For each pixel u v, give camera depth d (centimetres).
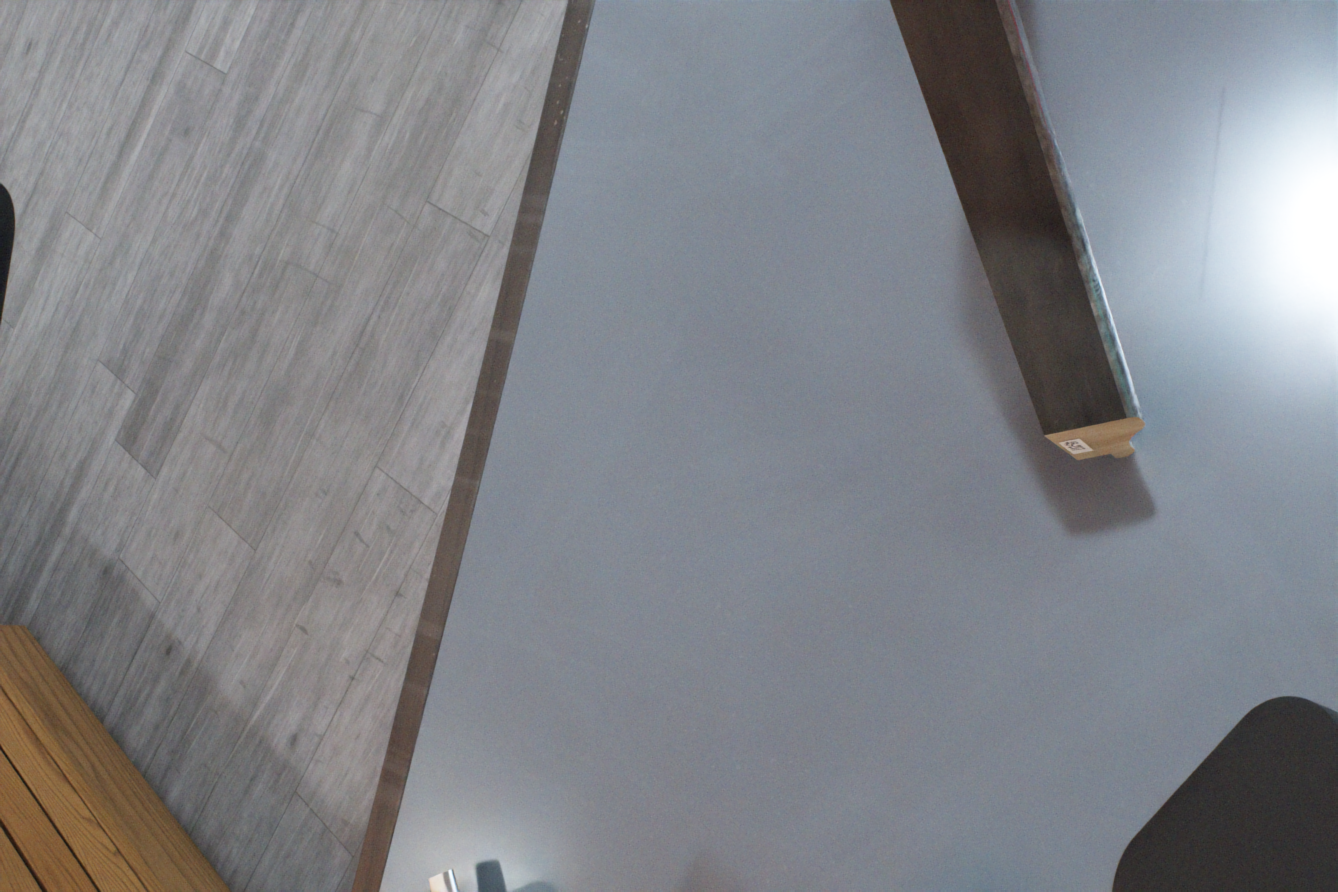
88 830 168.9
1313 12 35.1
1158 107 37.1
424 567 166.3
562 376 48.5
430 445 169.3
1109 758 34.9
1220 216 35.6
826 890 39.0
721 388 44.2
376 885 49.6
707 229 45.6
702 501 43.9
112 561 206.2
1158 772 34.2
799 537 41.4
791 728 40.5
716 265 45.1
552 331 49.1
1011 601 37.1
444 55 180.1
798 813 39.9
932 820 37.5
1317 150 34.4
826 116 43.5
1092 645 35.7
